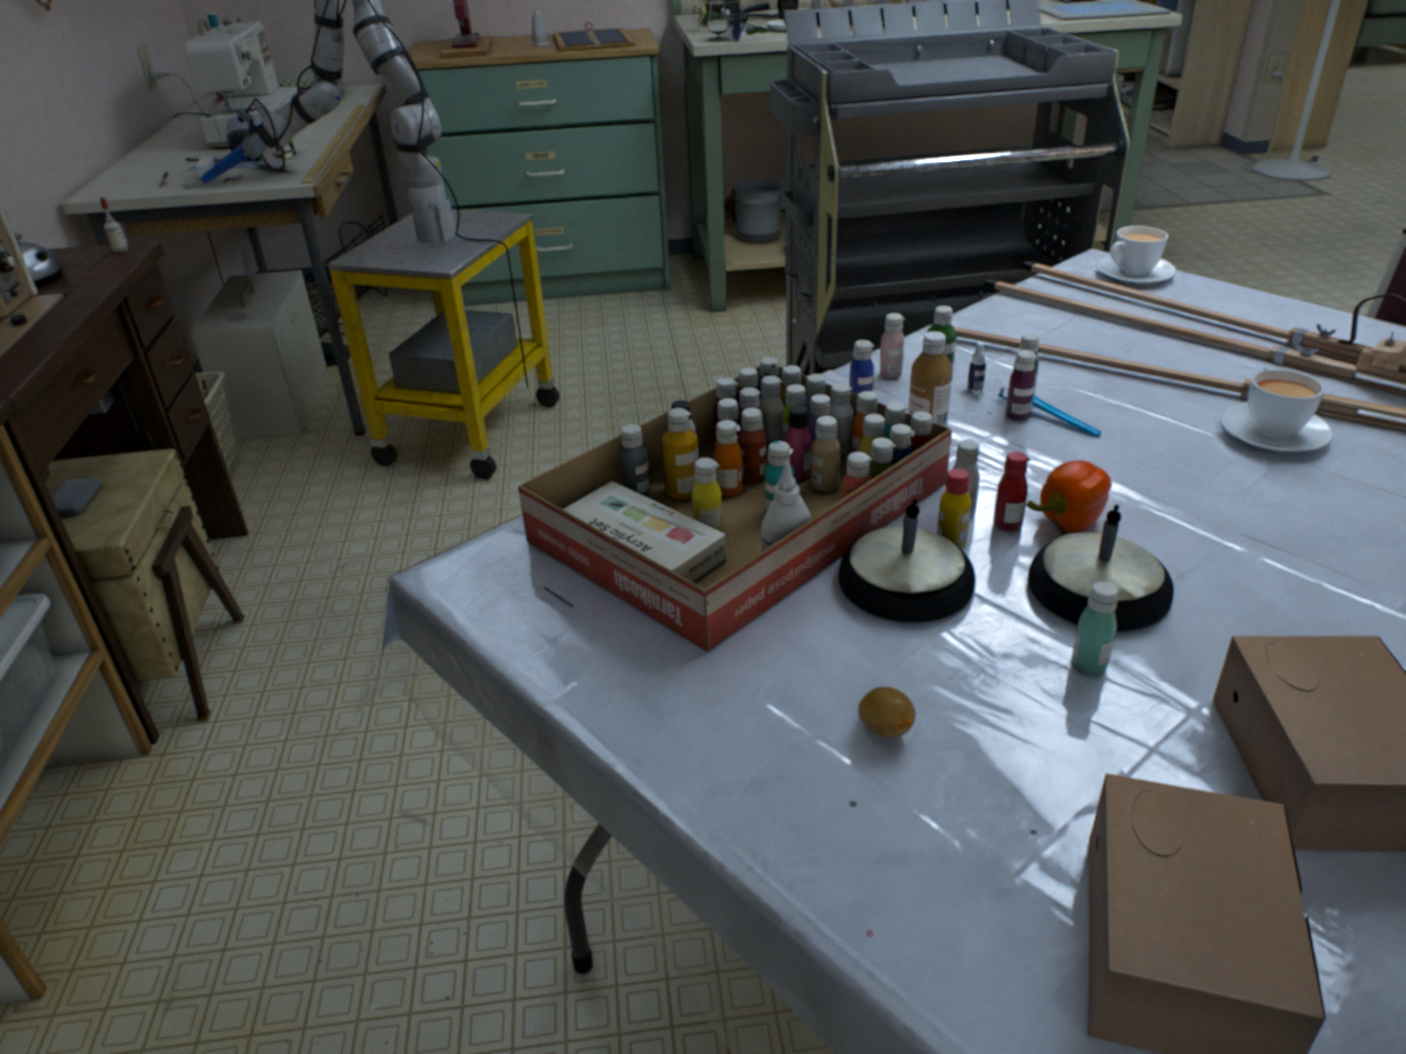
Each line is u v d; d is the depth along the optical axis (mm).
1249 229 4316
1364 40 6687
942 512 1224
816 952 815
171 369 2297
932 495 1351
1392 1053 730
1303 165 4917
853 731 1007
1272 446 1392
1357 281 3811
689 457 1318
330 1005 1590
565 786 1076
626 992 1590
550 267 3861
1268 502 1309
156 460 2118
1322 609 1132
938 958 804
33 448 1734
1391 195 4614
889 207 2371
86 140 2843
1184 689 1038
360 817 1894
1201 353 1670
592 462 1322
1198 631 1110
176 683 2216
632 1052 1512
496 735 2054
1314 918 821
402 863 1806
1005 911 836
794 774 964
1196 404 1529
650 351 3530
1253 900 742
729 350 3514
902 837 900
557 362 3485
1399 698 902
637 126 3628
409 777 1970
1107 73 2290
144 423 2252
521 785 1944
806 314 2633
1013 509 1253
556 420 3142
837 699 1044
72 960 1671
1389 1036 740
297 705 2146
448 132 3582
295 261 4147
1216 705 1013
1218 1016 696
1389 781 827
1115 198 2351
